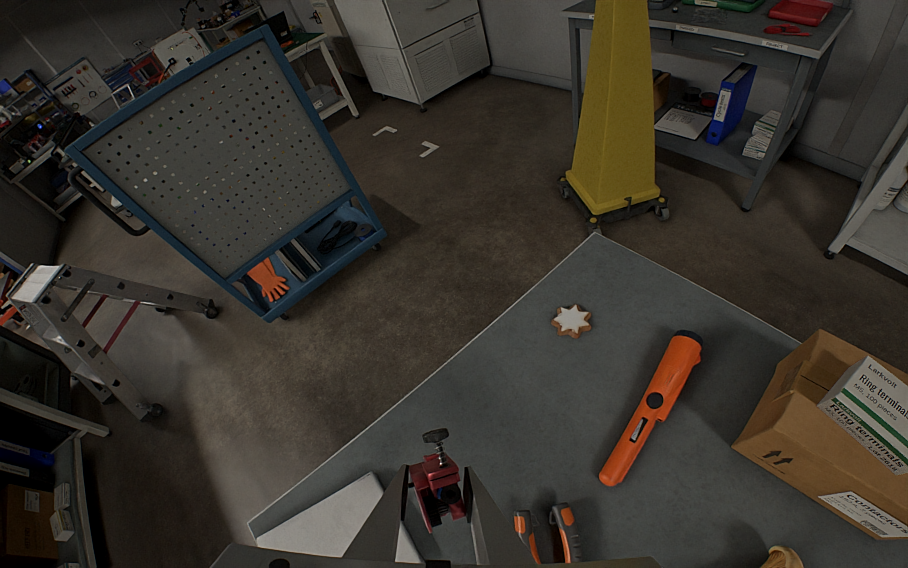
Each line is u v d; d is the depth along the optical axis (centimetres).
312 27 462.5
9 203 300.6
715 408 41.4
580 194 158.2
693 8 117.0
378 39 237.3
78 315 236.8
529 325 56.0
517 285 153.7
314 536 42.4
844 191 135.6
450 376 54.2
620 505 38.1
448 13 230.5
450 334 147.5
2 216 278.5
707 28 104.5
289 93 116.2
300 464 128.5
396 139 256.4
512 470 43.9
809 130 142.3
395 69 250.5
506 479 43.4
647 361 47.7
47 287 116.7
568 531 35.9
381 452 49.5
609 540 36.1
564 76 237.0
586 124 137.0
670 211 156.0
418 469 20.1
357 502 44.1
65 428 152.9
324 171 141.1
